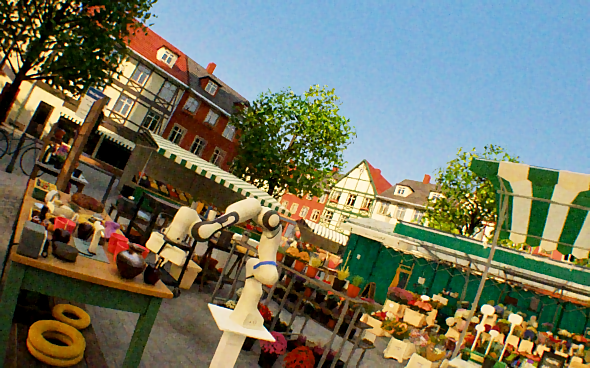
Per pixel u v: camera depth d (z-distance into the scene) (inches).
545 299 288.15
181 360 83.12
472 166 65.72
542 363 71.43
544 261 166.48
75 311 62.76
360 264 427.80
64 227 48.69
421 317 240.58
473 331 201.65
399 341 169.78
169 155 374.22
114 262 53.92
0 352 32.33
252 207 63.07
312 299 129.51
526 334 192.04
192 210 56.76
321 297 126.79
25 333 45.32
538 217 95.15
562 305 272.94
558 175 51.87
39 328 44.97
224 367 62.75
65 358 43.97
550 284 218.03
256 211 63.87
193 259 185.41
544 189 73.36
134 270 48.76
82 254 48.36
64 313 61.05
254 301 65.58
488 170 62.94
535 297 297.46
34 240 35.71
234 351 63.80
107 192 257.81
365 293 425.91
